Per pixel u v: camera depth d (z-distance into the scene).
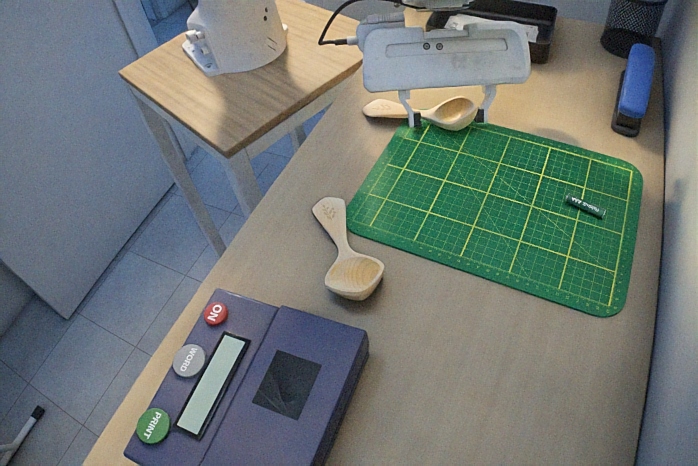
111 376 1.410
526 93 0.614
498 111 0.597
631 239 0.451
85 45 1.331
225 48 0.768
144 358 1.438
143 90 0.810
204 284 0.487
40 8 1.150
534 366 0.391
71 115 1.364
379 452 0.365
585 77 0.625
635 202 0.479
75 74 1.331
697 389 0.272
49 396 1.383
